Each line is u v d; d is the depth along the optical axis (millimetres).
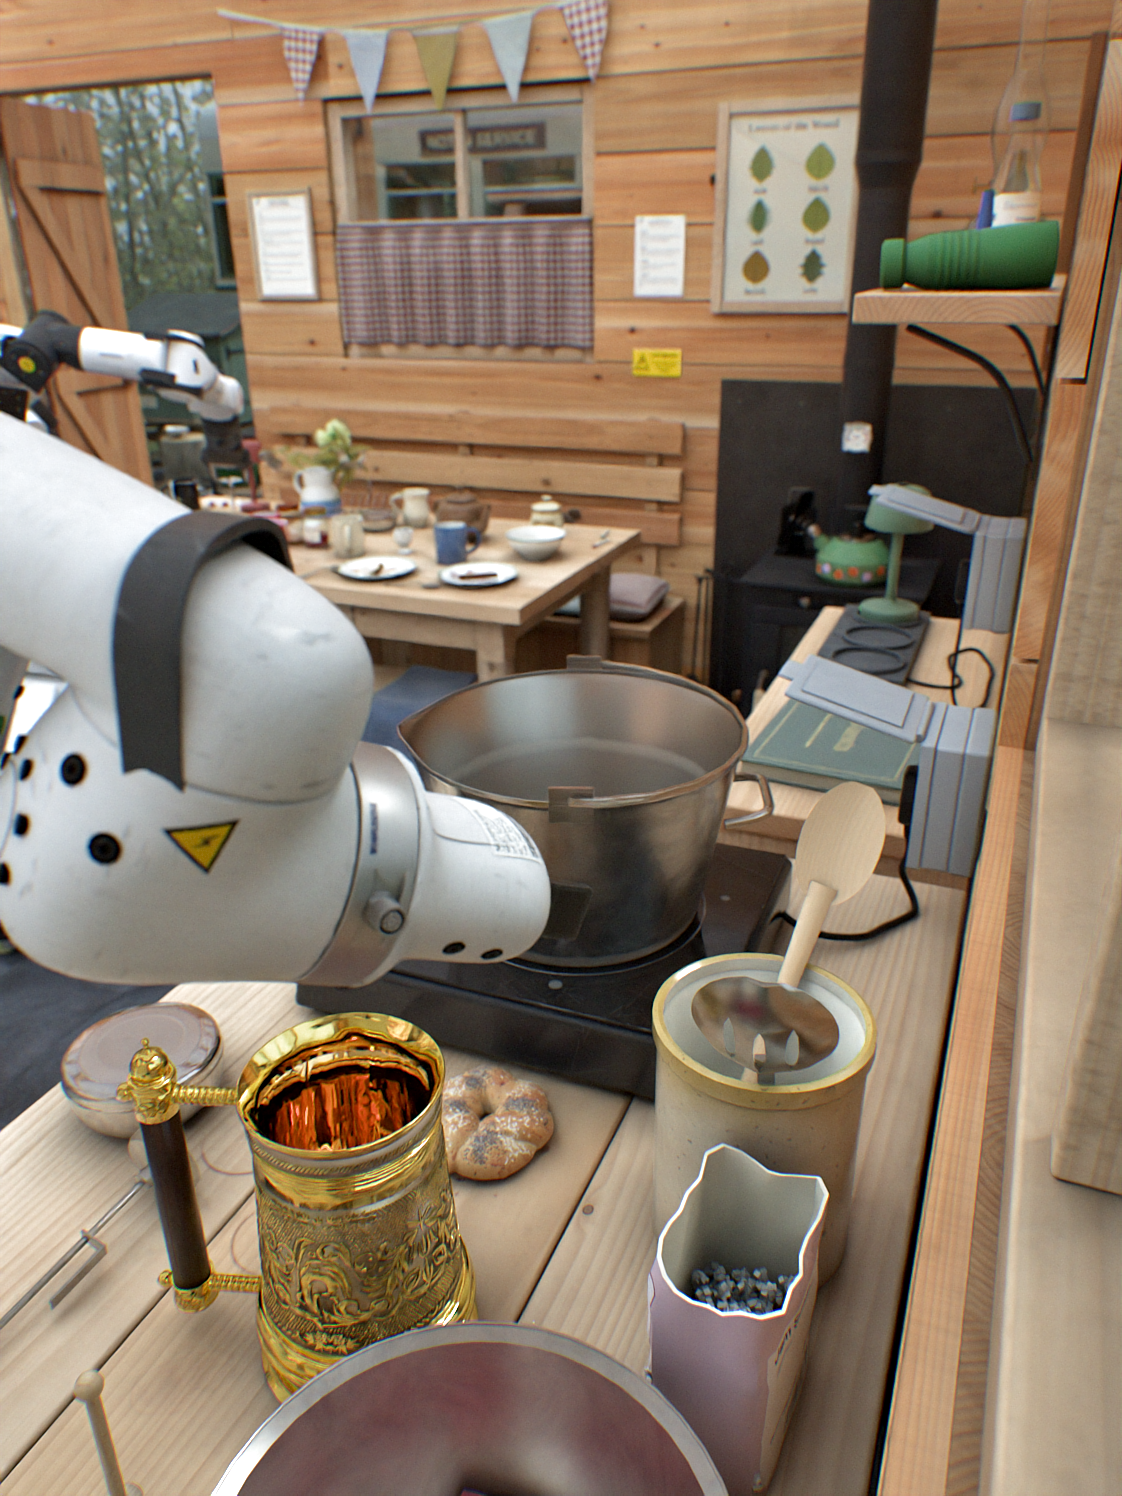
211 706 262
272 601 275
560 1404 504
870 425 2792
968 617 1300
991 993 576
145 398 7775
